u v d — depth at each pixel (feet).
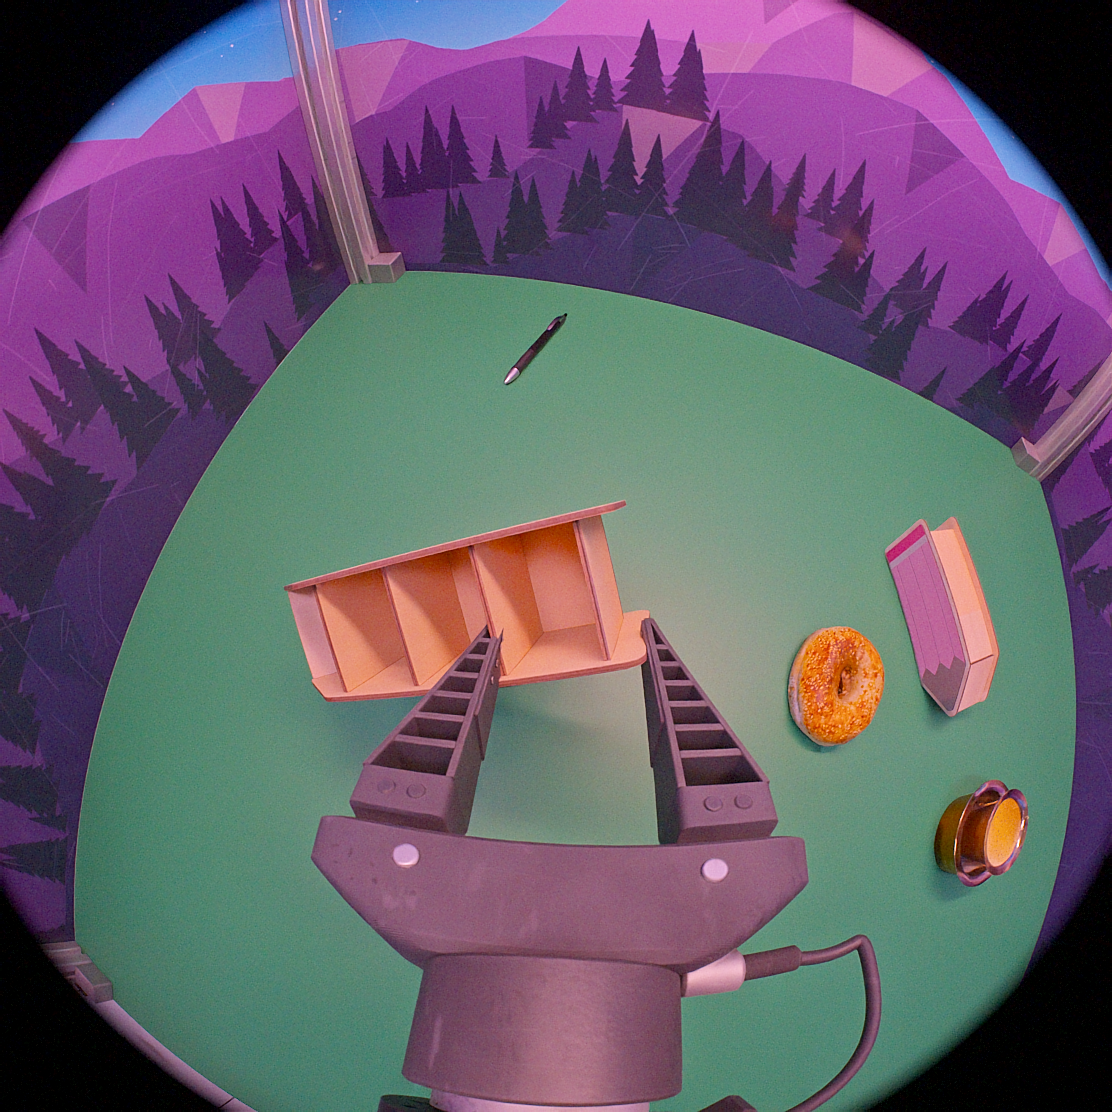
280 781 1.002
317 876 0.899
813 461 1.415
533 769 1.038
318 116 1.057
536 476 1.378
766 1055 0.624
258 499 1.365
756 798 0.319
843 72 0.581
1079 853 0.569
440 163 1.360
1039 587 1.195
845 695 1.021
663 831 0.365
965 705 0.931
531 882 0.255
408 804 0.322
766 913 0.221
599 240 1.582
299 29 0.625
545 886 0.252
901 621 1.168
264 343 1.520
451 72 0.958
